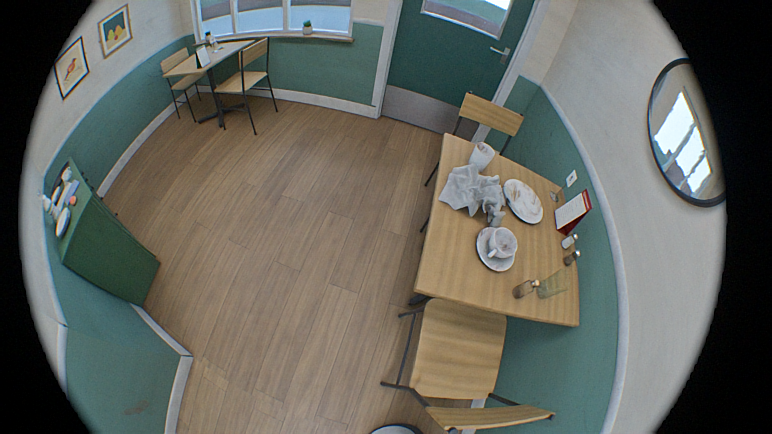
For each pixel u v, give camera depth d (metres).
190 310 1.044
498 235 0.666
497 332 0.806
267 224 1.428
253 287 1.208
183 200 1.416
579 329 0.557
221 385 0.860
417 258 1.445
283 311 1.170
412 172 1.817
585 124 0.765
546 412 0.346
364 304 1.258
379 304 1.269
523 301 0.594
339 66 1.749
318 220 1.494
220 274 1.205
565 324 0.565
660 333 0.165
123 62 0.849
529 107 1.456
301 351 1.071
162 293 1.039
